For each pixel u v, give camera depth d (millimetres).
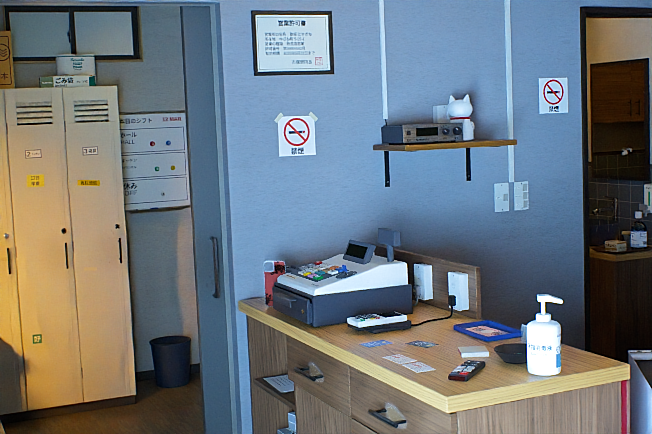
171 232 6052
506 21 4068
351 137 3831
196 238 3741
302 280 3249
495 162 4113
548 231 4251
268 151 3694
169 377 5842
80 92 5252
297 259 3777
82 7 5773
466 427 2323
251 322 3666
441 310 3312
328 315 3117
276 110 3695
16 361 5223
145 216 5977
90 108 5279
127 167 5895
